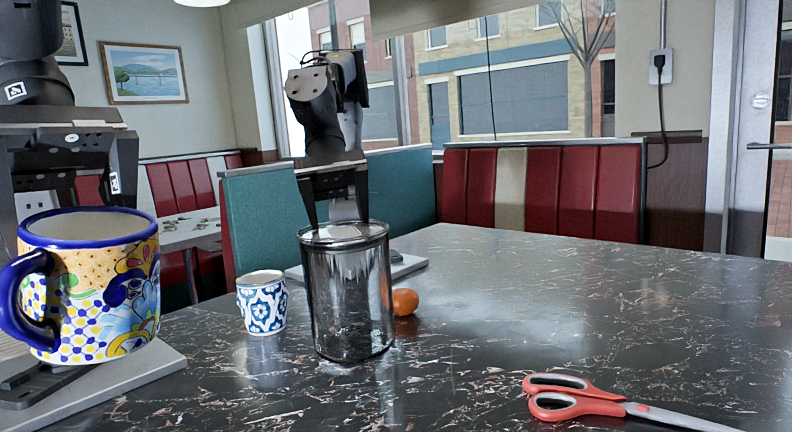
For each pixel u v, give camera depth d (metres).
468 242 1.126
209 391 0.548
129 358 0.615
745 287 0.730
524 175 1.897
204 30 3.258
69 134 0.354
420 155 2.221
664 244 1.726
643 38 1.638
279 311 0.690
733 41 1.478
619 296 0.735
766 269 0.800
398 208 2.125
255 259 1.574
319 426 0.469
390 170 2.065
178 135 3.174
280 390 0.540
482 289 0.812
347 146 0.937
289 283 0.921
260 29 3.231
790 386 0.472
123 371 0.581
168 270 2.635
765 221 1.672
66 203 2.702
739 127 1.670
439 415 0.473
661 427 0.428
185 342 0.686
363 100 0.967
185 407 0.518
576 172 1.756
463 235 1.197
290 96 0.618
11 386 0.534
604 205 1.690
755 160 1.658
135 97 2.936
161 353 0.624
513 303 0.741
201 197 3.166
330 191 0.675
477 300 0.765
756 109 1.628
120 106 2.885
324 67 0.637
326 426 0.468
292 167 1.662
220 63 3.367
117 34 2.842
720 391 0.474
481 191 2.026
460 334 0.649
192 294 2.332
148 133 3.024
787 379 0.484
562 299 0.742
